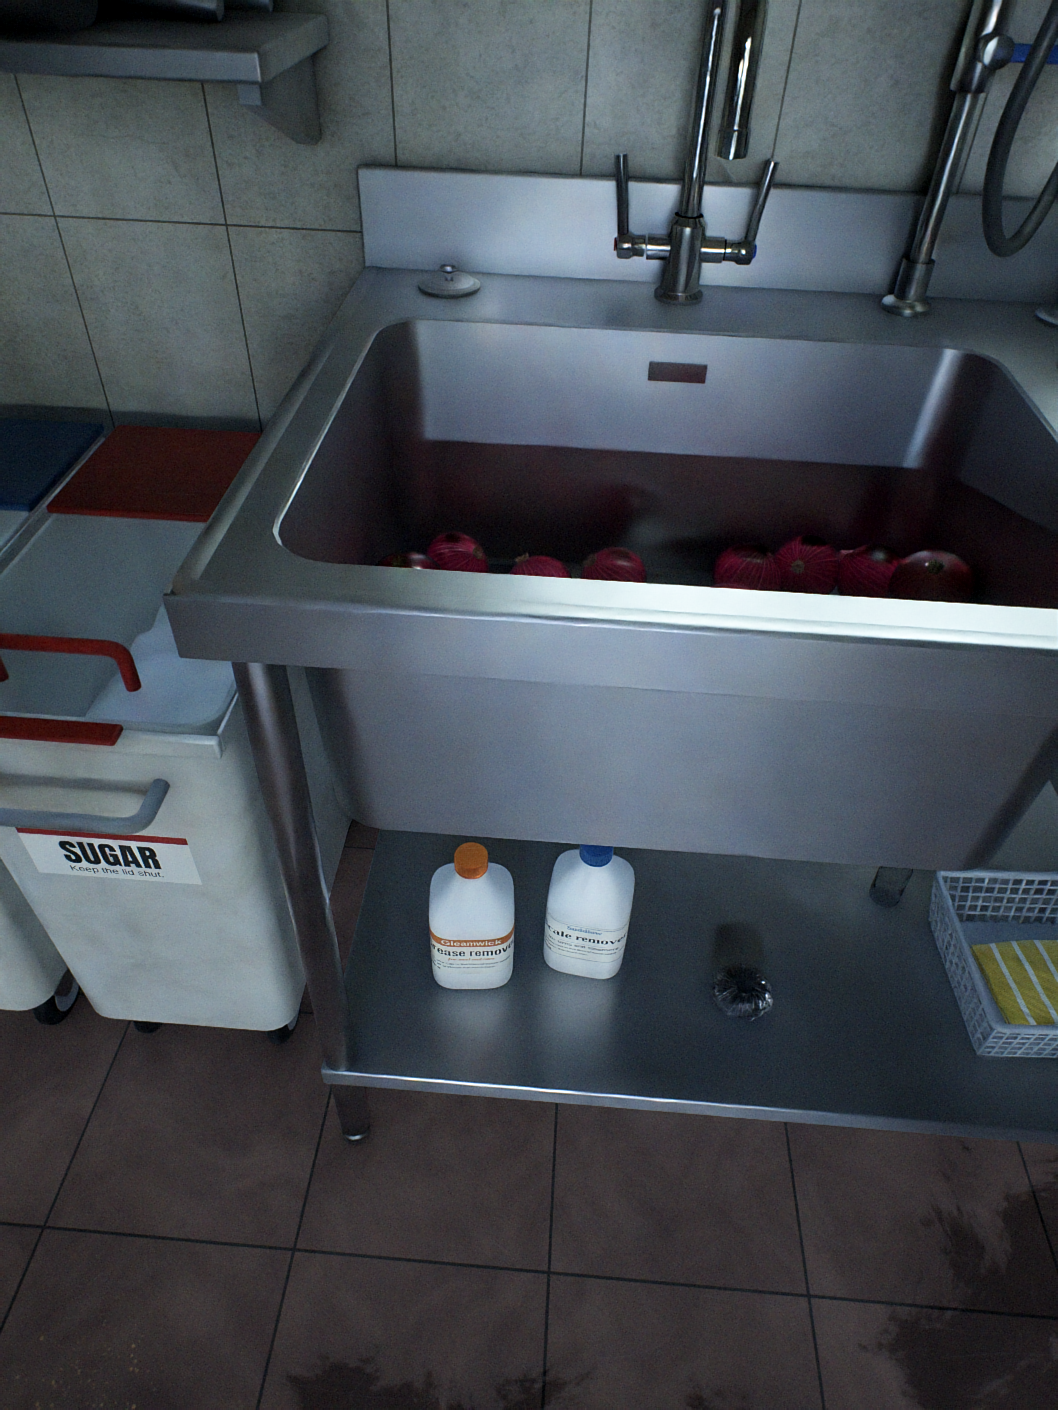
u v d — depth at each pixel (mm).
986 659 575
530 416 1014
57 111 1002
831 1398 1005
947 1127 1039
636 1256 1102
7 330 1167
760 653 584
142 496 1057
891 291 1042
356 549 879
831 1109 1041
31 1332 1029
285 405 789
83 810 886
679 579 1114
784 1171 1179
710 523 1080
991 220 739
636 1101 1050
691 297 999
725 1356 1030
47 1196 1133
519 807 780
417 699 700
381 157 1009
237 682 675
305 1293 1064
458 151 1000
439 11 920
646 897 1248
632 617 580
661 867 1286
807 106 950
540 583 608
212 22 856
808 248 1018
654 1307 1063
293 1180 1154
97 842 918
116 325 1153
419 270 1061
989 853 787
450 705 702
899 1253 1112
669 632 578
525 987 1143
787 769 724
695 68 936
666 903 1241
